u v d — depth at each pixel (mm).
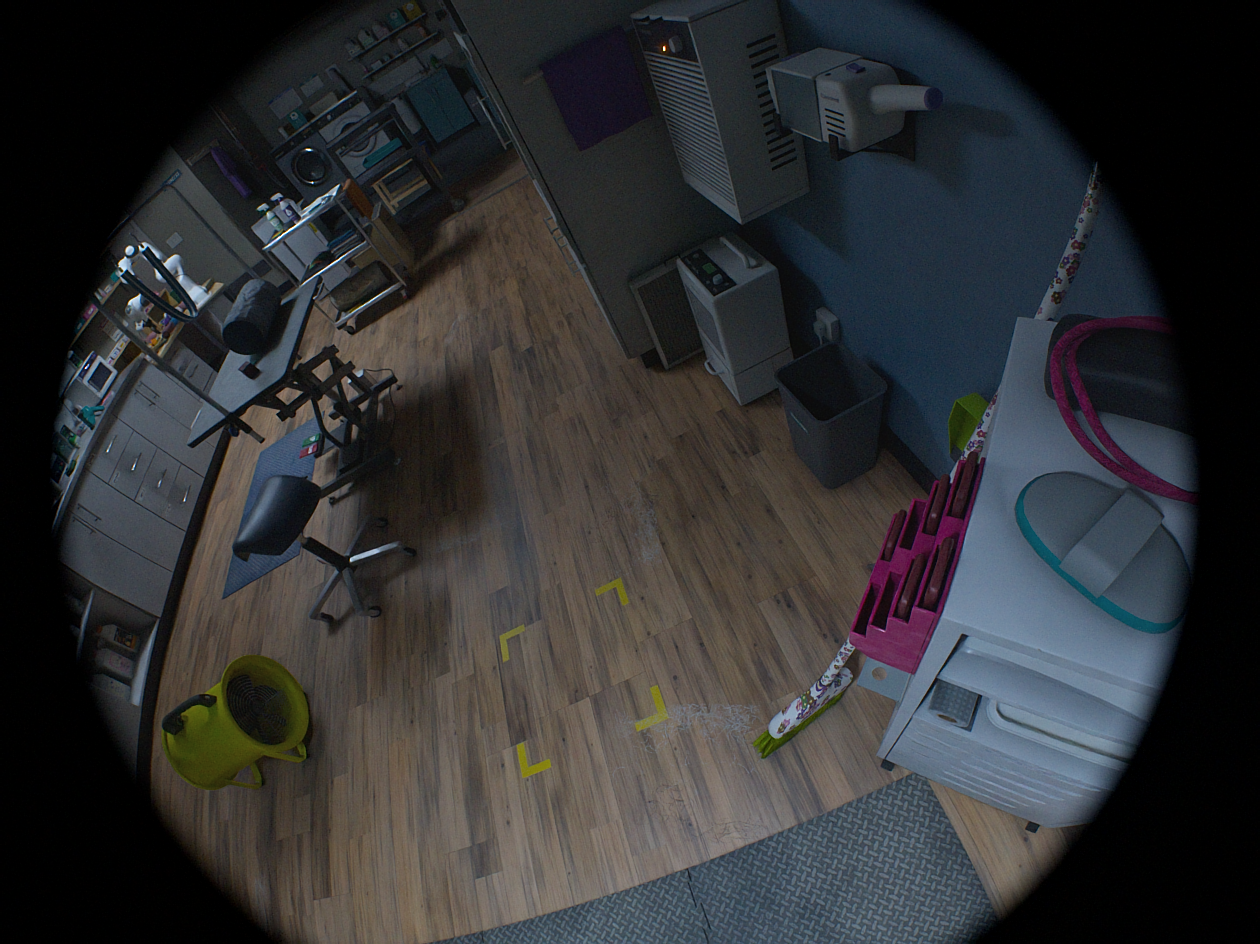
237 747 1502
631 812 1261
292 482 1776
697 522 1682
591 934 1113
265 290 2257
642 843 1208
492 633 1740
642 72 1383
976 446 675
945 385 1103
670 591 1578
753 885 1063
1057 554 306
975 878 904
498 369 2673
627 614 1589
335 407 2629
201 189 4377
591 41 1252
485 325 3007
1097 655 284
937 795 1035
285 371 1857
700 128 1158
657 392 2111
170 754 1483
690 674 1411
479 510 2113
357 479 2603
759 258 1545
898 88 654
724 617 1467
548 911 1185
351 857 1446
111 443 2545
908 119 769
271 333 2226
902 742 804
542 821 1325
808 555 1477
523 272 3224
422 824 1435
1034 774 567
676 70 1088
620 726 1401
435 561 2042
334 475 2718
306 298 2305
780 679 1315
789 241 1516
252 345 2105
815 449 1442
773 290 1539
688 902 1088
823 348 1434
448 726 1597
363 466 2484
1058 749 510
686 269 1658
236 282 5168
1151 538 280
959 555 366
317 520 2540
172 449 3042
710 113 1055
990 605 330
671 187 1671
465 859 1332
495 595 1828
